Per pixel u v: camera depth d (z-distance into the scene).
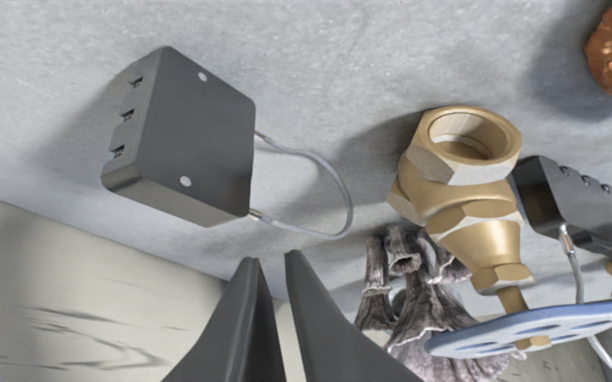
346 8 0.139
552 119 0.186
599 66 0.151
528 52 0.155
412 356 0.247
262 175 0.222
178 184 0.130
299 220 0.265
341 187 0.212
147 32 0.147
